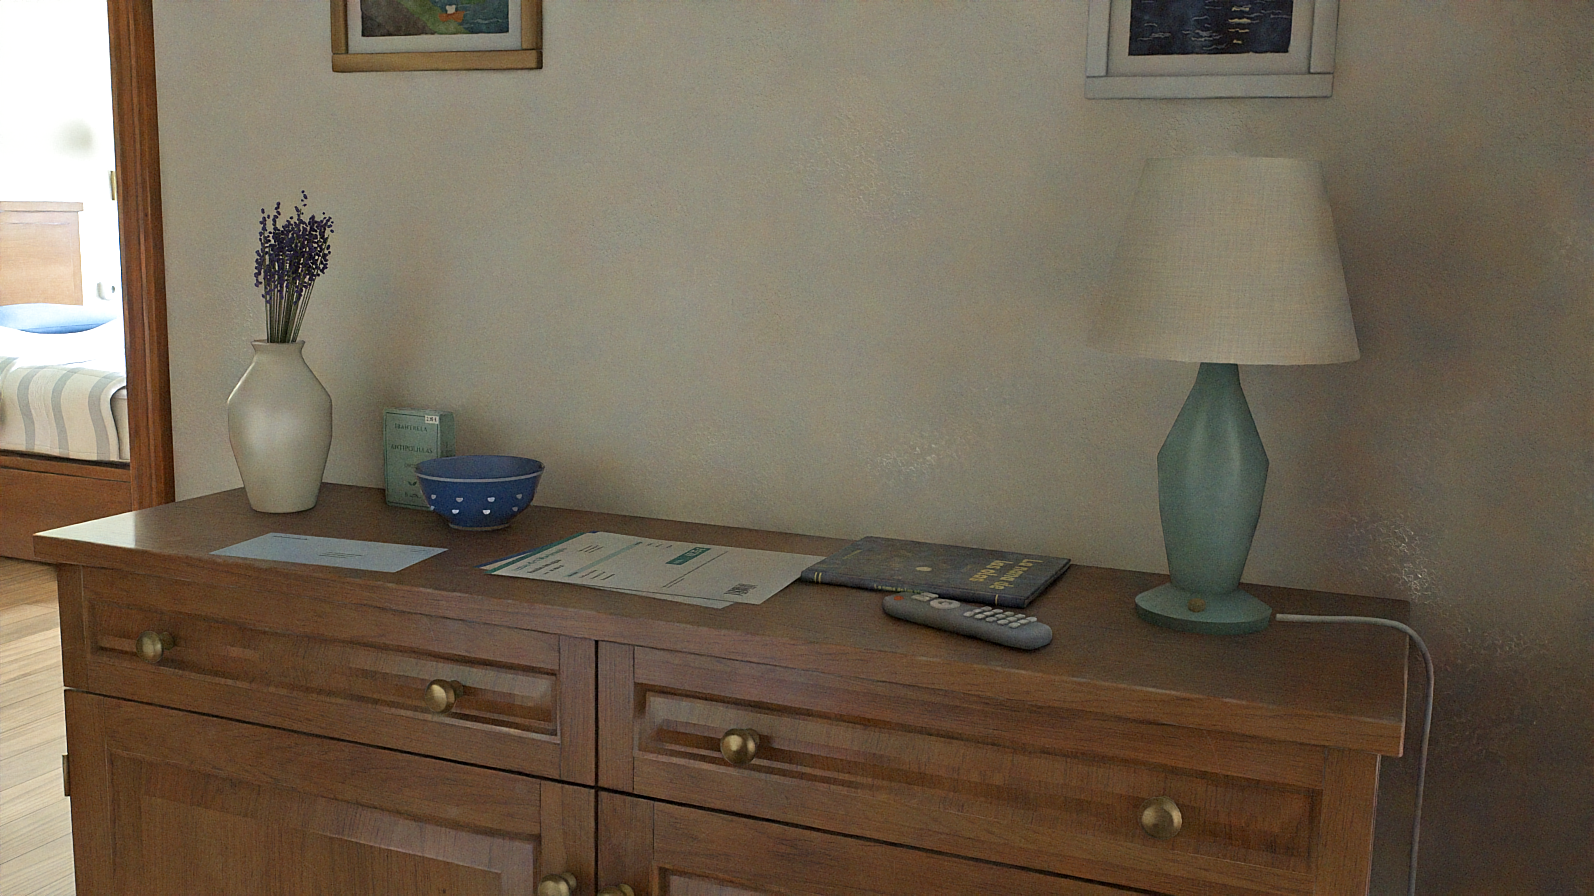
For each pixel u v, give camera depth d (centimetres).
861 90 164.9
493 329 187.5
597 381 182.8
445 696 144.8
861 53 164.3
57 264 674.1
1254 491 135.6
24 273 658.6
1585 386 141.8
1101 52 152.9
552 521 177.5
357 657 152.9
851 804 133.2
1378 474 150.0
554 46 178.6
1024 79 157.9
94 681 167.1
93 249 698.8
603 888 141.6
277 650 156.5
